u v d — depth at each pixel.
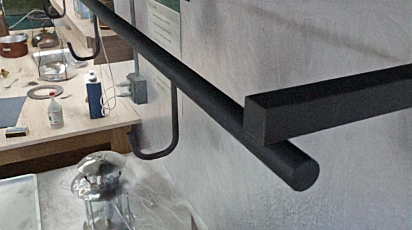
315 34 0.671
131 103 1.879
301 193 0.791
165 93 1.410
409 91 0.241
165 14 1.268
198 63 1.116
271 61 0.800
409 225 0.570
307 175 0.198
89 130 1.677
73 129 1.668
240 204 1.044
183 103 1.276
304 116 0.210
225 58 0.970
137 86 1.586
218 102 0.258
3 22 2.632
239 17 0.877
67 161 1.918
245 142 0.227
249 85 0.893
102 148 1.973
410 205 0.562
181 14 1.159
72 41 2.835
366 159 0.620
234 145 1.012
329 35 0.642
